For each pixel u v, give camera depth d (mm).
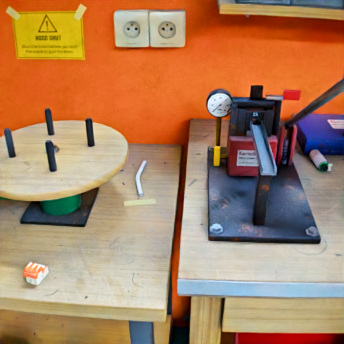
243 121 765
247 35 985
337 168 861
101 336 1316
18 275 698
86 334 1322
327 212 725
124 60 1038
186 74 1047
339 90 499
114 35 1006
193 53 1017
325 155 912
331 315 638
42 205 842
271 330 663
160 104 1094
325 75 1021
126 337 1314
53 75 1069
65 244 773
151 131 1136
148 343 735
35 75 1072
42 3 972
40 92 1096
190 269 605
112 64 1045
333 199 760
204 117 1105
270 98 746
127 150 815
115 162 769
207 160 892
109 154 797
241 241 656
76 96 1096
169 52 1020
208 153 895
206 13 964
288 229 665
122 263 729
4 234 796
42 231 806
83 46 1023
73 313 661
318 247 643
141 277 699
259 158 622
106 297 659
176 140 1145
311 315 640
